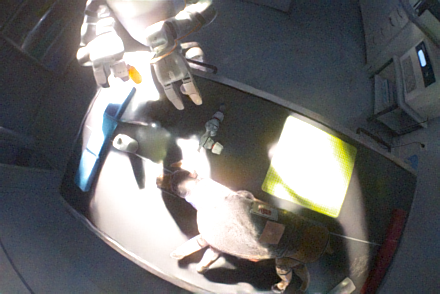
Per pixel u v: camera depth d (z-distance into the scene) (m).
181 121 0.557
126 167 0.533
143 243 0.480
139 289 0.617
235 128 0.546
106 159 0.541
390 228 0.427
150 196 0.512
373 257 0.427
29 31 0.806
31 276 0.247
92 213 0.502
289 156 0.521
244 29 1.585
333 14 1.653
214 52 1.530
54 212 0.746
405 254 0.654
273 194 0.500
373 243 0.440
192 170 0.435
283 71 1.466
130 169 0.531
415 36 0.697
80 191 0.519
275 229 0.364
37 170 0.981
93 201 0.511
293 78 1.449
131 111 0.572
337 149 0.519
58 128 1.458
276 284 0.429
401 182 0.479
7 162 1.001
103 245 0.805
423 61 0.641
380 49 1.103
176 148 0.539
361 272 0.418
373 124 1.339
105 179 0.526
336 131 0.535
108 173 0.530
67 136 1.429
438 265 0.315
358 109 1.374
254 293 0.434
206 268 0.430
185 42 1.574
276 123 0.544
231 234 0.368
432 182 0.675
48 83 1.524
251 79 1.456
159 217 0.498
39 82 1.368
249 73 1.469
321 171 0.507
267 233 0.362
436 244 0.423
